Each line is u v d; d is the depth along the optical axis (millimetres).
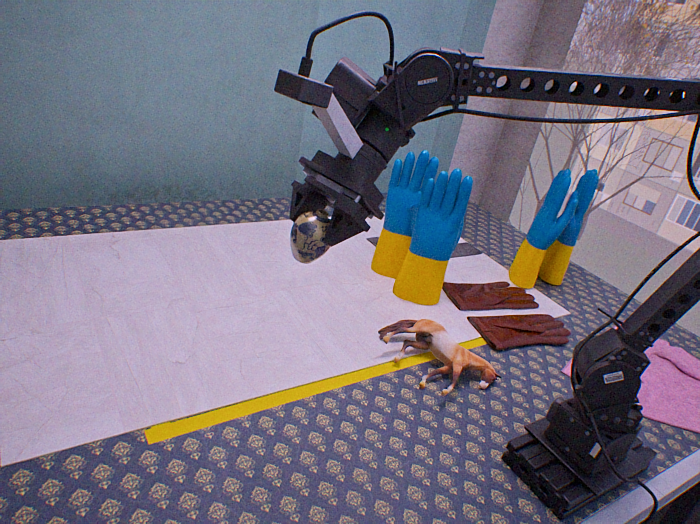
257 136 1598
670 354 1170
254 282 1147
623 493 820
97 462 693
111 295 1009
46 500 636
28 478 657
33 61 1202
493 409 934
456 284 1295
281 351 958
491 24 1897
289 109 1614
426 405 910
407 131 635
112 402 781
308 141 1707
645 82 575
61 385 792
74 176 1367
